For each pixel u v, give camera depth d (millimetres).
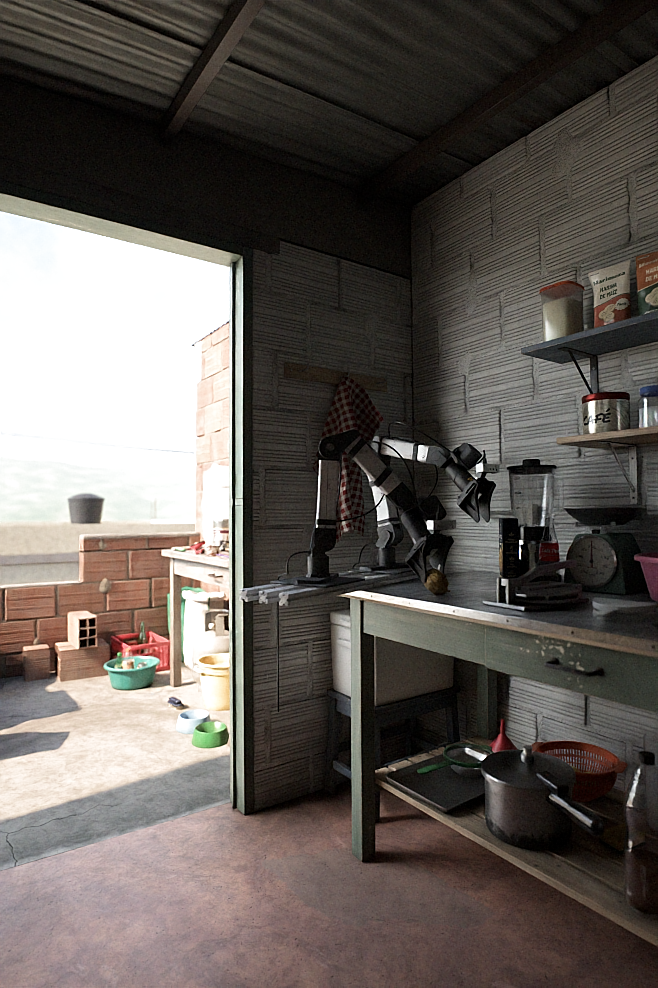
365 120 1970
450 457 1840
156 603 4324
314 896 1590
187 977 1298
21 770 2377
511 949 1378
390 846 1834
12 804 2091
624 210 1770
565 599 1350
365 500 2386
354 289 2389
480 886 1623
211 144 2033
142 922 1481
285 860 1762
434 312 2454
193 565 3305
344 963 1342
